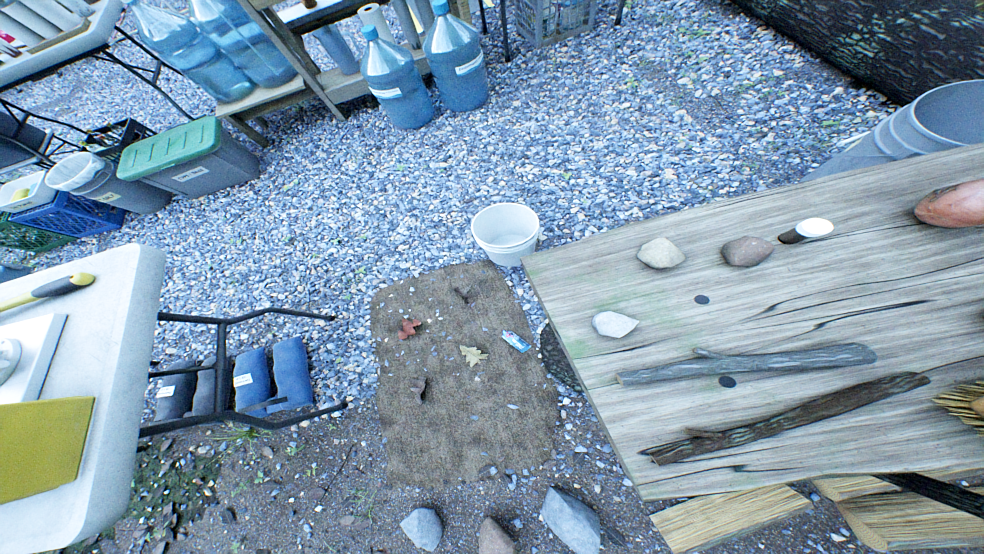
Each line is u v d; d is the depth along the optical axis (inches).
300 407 42.79
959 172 14.99
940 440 11.41
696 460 12.69
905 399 12.08
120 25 133.56
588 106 55.96
